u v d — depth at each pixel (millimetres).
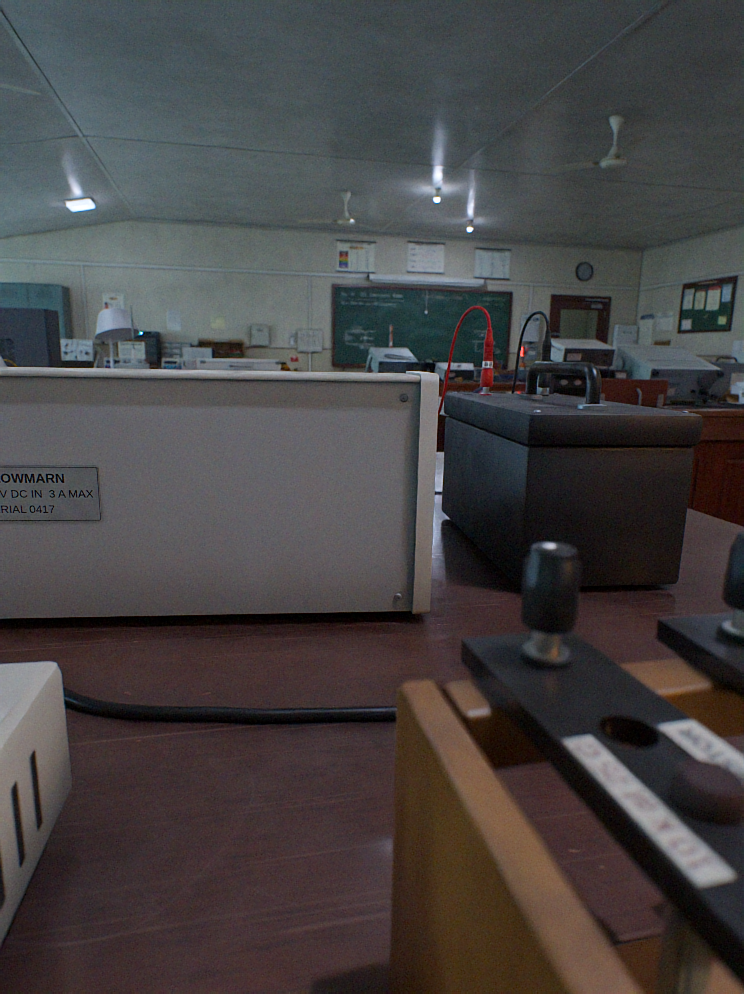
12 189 7062
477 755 123
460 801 112
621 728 127
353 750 287
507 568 502
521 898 91
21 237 9163
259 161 6558
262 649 384
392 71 4439
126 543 398
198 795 256
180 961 186
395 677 353
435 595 476
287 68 4423
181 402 383
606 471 467
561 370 541
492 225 9475
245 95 4897
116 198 8181
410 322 10579
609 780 106
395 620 430
